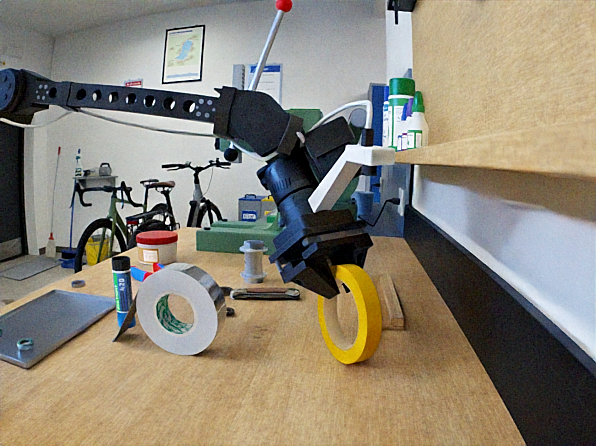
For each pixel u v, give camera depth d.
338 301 0.634
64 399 0.309
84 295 0.578
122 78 3.943
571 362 0.220
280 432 0.305
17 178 3.983
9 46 3.138
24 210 4.108
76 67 3.987
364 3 3.507
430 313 0.580
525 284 0.373
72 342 0.427
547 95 0.281
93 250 3.892
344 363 0.431
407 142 0.662
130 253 0.893
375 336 0.388
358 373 0.408
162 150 4.024
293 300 0.634
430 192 0.926
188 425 0.305
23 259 3.968
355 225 0.462
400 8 0.982
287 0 0.800
